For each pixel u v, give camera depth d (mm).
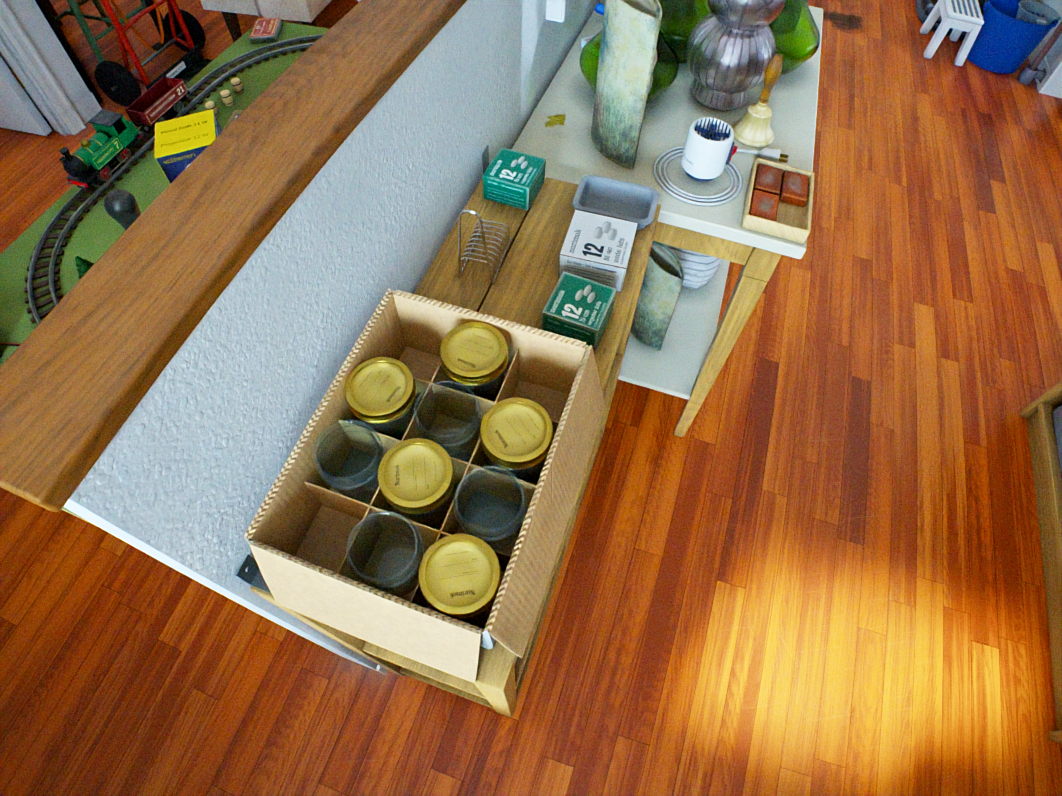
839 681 1275
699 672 1289
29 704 1212
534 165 903
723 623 1347
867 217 2090
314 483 623
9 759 1153
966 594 1377
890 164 2263
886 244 2018
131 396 398
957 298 1892
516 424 603
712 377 1344
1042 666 1284
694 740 1215
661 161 1041
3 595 1336
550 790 1163
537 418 607
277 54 1310
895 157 2289
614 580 1400
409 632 532
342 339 690
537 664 1297
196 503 506
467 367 639
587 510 1494
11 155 2243
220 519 547
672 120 1117
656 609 1364
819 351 1765
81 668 1258
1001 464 1567
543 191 940
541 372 715
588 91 1163
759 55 1019
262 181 503
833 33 2821
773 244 953
